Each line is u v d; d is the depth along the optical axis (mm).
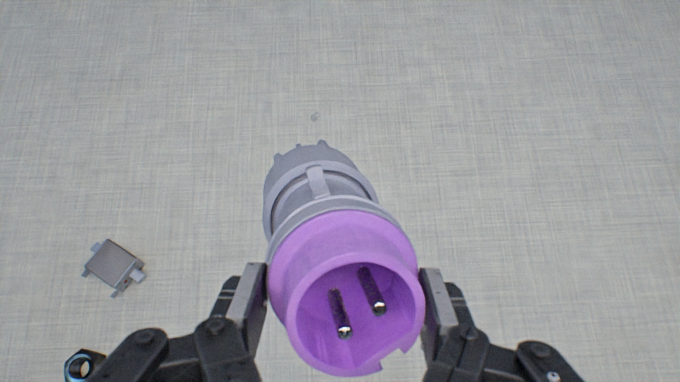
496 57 760
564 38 773
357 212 174
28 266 641
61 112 727
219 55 763
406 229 658
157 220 664
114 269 609
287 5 799
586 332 607
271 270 176
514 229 657
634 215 664
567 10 793
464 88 739
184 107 729
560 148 701
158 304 622
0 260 644
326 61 758
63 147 705
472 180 684
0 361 598
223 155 699
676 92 735
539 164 692
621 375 589
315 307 189
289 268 170
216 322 142
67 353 601
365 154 699
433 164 693
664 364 593
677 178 683
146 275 636
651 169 689
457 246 649
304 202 205
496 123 717
